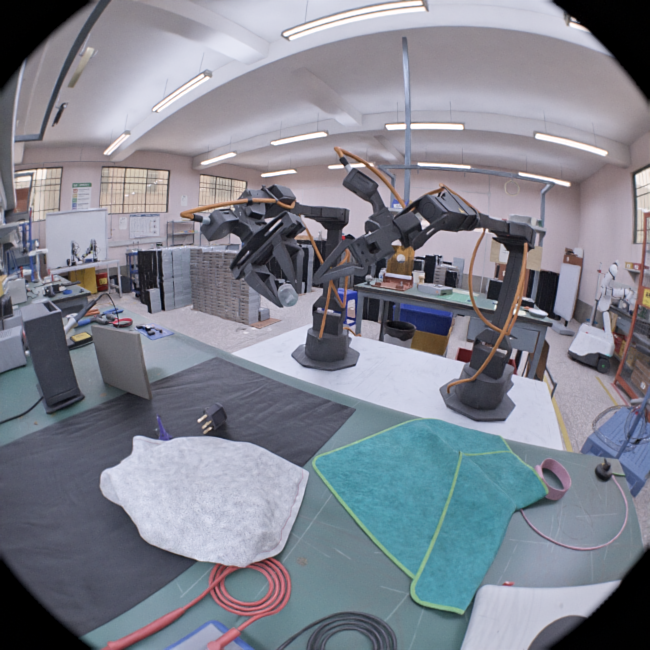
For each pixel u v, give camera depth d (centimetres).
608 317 214.4
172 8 101.3
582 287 448.6
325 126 447.8
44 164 317.5
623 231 254.6
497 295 159.2
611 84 93.5
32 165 292.3
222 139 535.4
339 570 20.4
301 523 26.2
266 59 210.3
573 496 23.6
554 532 19.4
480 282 647.3
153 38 148.0
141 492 22.1
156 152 552.9
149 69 206.7
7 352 41.7
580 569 12.6
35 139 51.7
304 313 393.7
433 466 34.6
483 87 236.5
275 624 14.2
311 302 459.3
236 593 16.9
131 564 16.5
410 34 145.7
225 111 386.8
